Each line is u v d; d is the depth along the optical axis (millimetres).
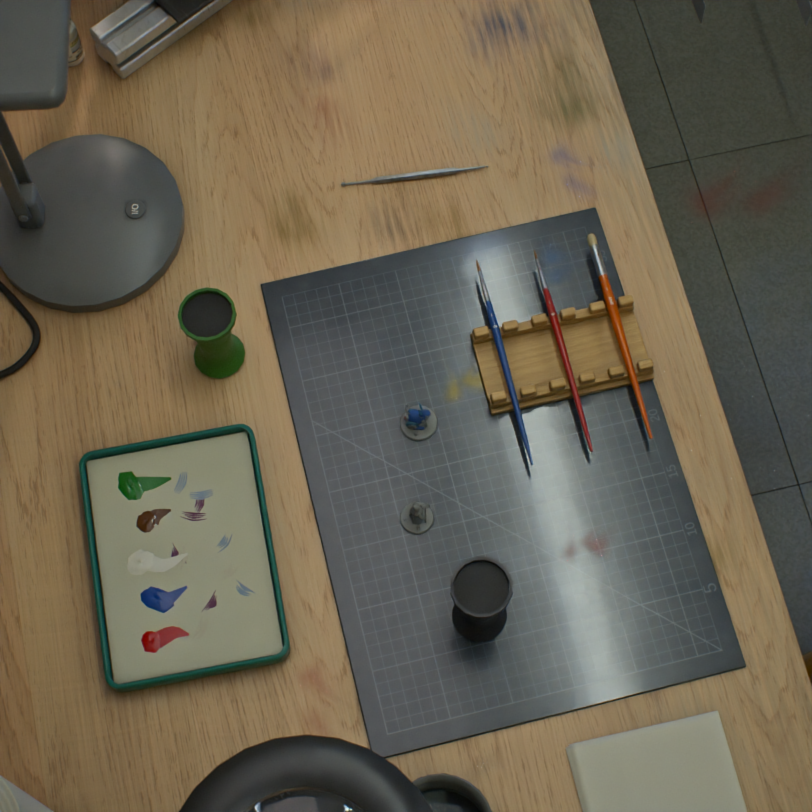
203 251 1434
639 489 1338
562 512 1333
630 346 1380
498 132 1472
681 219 2292
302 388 1380
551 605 1304
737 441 2165
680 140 2339
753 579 1310
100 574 1312
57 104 1001
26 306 1419
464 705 1275
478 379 1379
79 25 1528
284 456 1360
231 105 1490
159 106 1492
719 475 1344
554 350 1380
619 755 1258
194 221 1446
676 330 1394
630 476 1343
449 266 1419
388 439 1360
